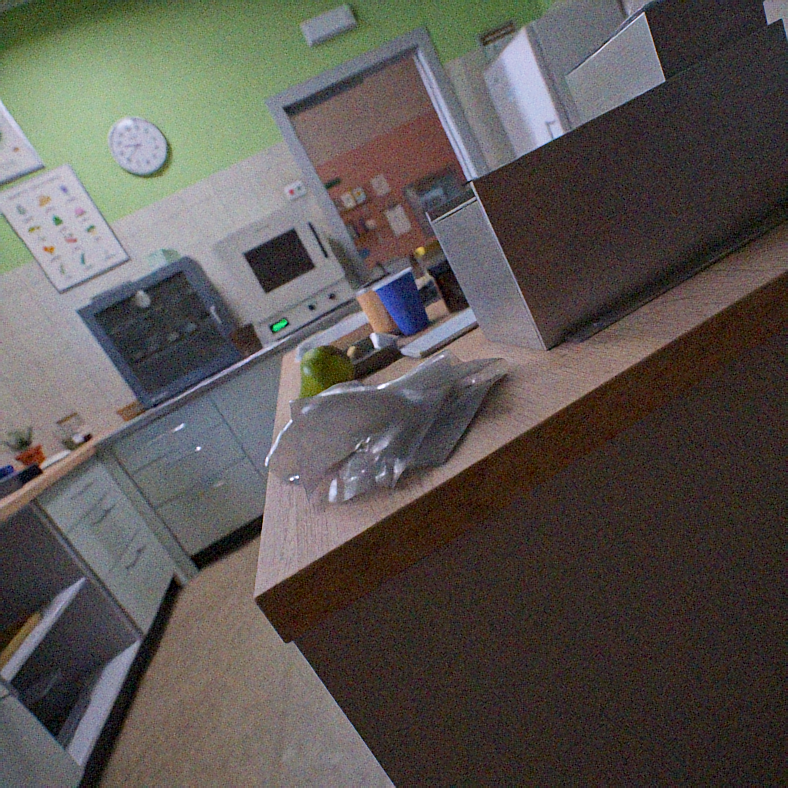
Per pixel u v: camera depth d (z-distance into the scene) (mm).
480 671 377
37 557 2021
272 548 370
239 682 1770
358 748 1293
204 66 3003
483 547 361
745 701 450
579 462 370
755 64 479
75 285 3010
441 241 579
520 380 437
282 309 2782
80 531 2151
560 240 458
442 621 363
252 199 3178
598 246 469
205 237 3147
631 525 390
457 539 355
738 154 489
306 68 3137
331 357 687
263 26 3045
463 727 381
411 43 3251
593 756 417
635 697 418
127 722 1880
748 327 375
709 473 401
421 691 368
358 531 329
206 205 3120
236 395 2734
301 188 3228
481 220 453
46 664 2093
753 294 372
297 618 325
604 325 452
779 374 403
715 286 416
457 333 703
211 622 2252
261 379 2753
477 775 392
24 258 2935
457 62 3350
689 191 483
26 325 2989
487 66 3401
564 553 379
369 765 1234
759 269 403
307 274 2786
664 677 423
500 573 368
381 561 333
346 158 5579
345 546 325
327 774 1269
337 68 3168
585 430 355
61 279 2988
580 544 381
